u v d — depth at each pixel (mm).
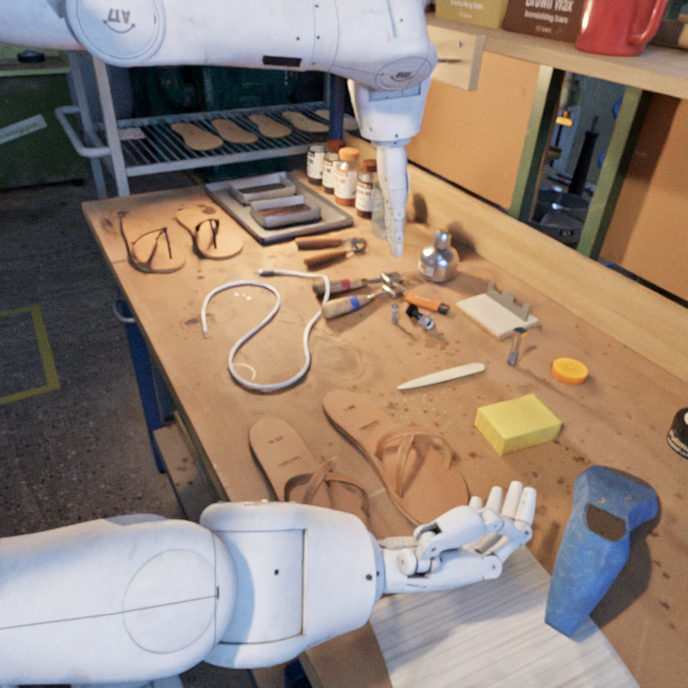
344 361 865
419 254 1174
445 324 961
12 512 1676
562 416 783
